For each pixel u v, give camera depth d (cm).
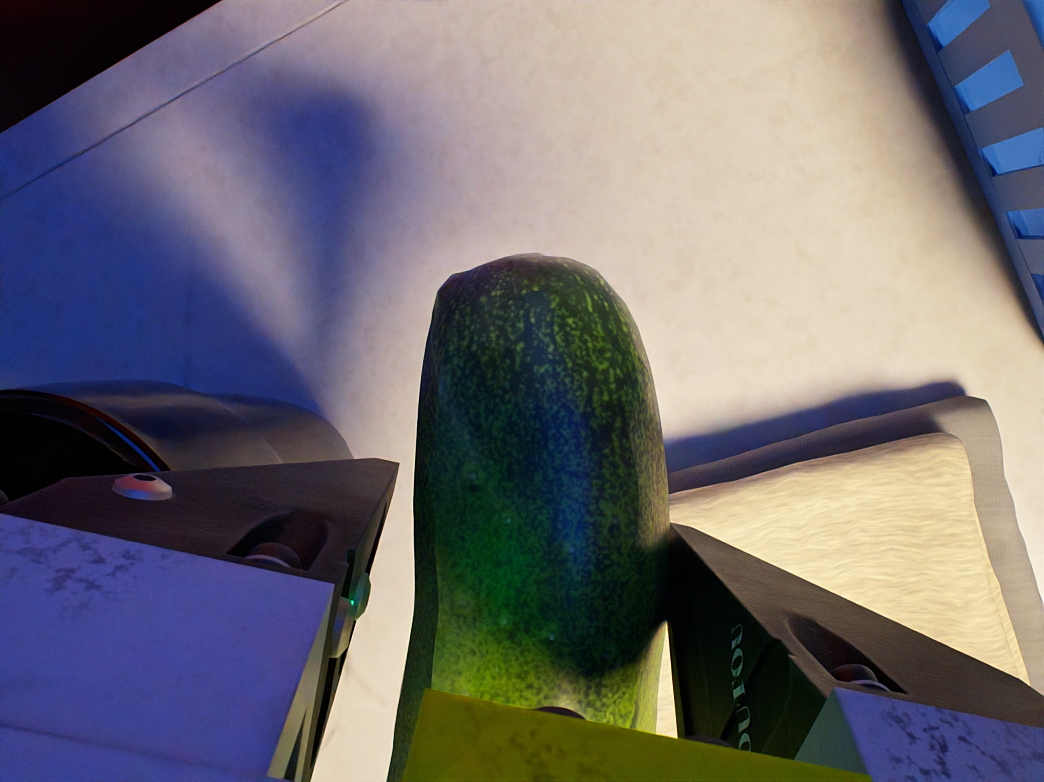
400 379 24.9
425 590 12.7
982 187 21.3
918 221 22.1
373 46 23.9
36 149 26.0
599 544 11.7
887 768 6.9
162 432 15.5
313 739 8.8
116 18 36.7
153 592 6.7
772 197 22.7
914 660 9.5
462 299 12.6
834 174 22.3
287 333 25.3
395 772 12.9
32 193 26.2
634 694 12.1
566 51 23.1
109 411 15.1
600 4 22.8
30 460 19.3
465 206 24.0
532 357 11.9
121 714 5.7
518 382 11.8
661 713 22.8
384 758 26.4
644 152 23.1
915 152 21.9
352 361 25.1
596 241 23.5
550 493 11.6
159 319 26.0
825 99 22.2
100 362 26.5
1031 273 20.5
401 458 25.2
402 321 24.7
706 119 22.7
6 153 26.2
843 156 22.2
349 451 24.8
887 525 20.7
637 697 12.1
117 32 37.7
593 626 11.6
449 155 23.9
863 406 22.9
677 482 22.8
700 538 13.4
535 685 11.5
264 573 7.2
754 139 22.6
